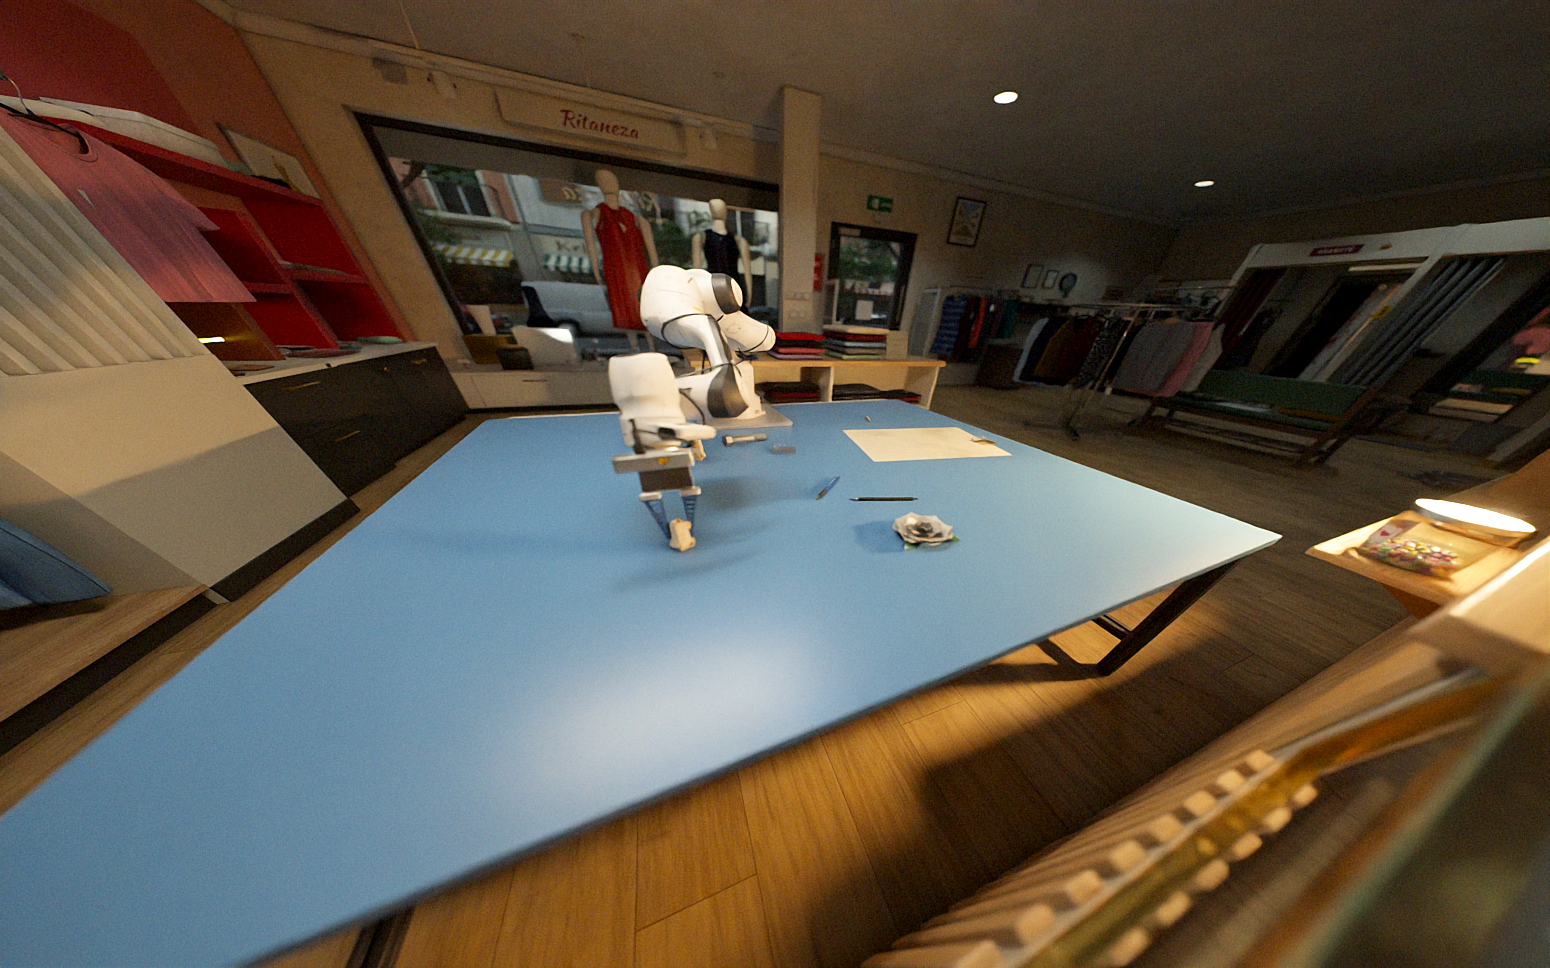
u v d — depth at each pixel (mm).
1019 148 3289
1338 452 3232
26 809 265
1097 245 5061
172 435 1089
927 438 1184
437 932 572
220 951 212
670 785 296
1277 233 4550
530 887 620
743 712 352
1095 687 1013
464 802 280
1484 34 1841
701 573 533
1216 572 776
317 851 252
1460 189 3505
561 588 492
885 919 606
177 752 301
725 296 777
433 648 400
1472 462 3143
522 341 3177
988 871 664
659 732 332
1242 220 4791
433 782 290
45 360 898
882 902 623
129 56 1627
